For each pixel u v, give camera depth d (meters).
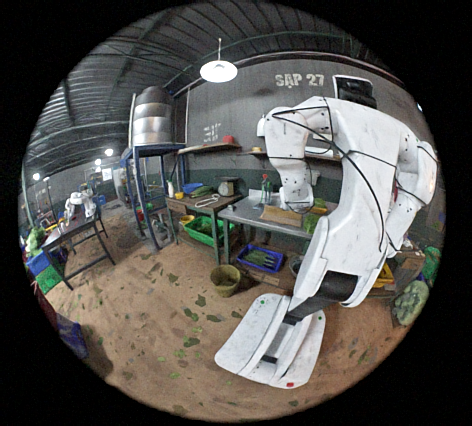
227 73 0.589
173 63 0.765
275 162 0.284
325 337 0.390
